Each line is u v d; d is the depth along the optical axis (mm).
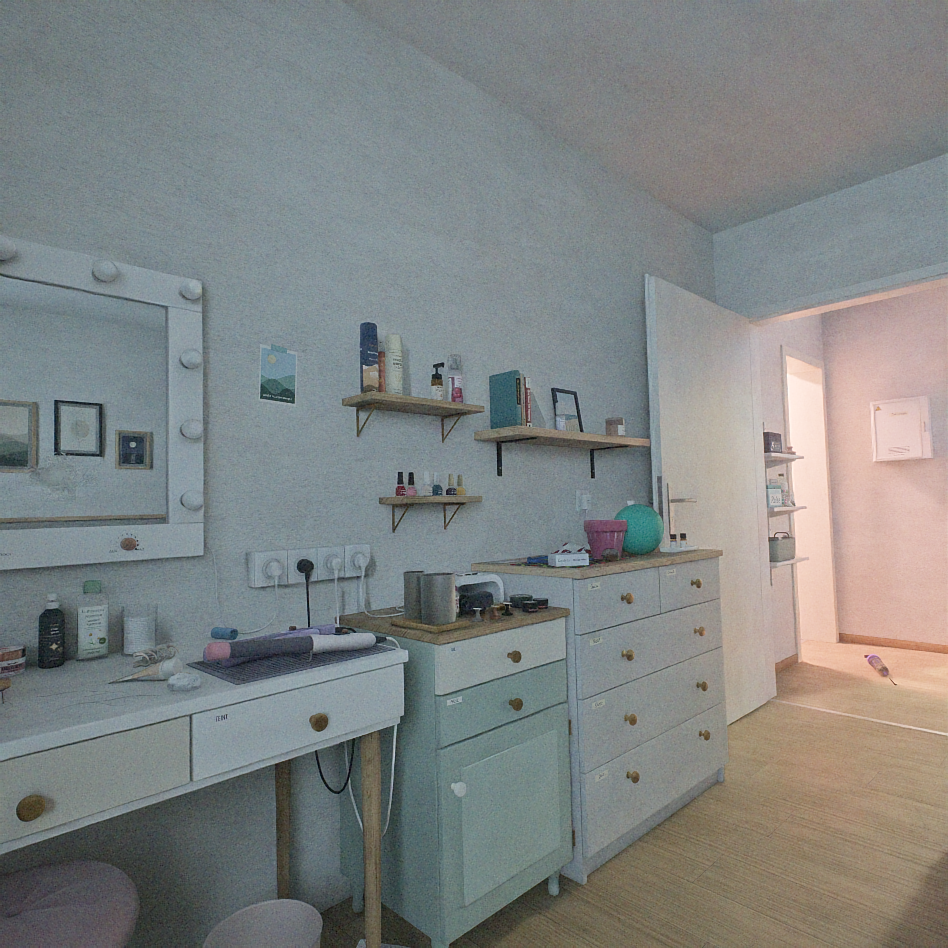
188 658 1255
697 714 2209
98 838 1321
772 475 3957
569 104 2359
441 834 1399
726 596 2995
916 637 4324
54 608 1227
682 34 2030
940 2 1943
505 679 1558
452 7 1894
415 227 2012
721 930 1554
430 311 2037
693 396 2871
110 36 1420
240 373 1583
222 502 1534
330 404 1759
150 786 936
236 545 1553
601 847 1781
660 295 2707
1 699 1012
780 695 3384
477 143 2234
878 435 4417
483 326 2206
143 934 1371
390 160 1955
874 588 4502
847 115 2486
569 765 1713
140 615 1334
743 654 3089
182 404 1438
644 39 2045
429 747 1428
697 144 2647
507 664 1566
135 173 1439
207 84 1566
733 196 3106
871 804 2171
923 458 4234
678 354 2792
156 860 1395
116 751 908
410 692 1479
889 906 1635
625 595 1936
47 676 1148
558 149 2567
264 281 1642
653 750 1998
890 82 2301
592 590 1818
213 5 1589
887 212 2944
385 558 1862
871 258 2986
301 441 1691
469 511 2111
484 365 2199
